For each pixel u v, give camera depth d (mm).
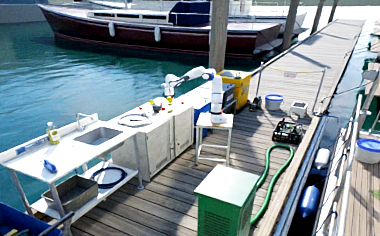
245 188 1723
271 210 2595
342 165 2768
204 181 1783
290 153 3738
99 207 2791
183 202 2849
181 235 2468
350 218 2672
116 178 2799
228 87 4469
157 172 3321
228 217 1691
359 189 3065
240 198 1639
